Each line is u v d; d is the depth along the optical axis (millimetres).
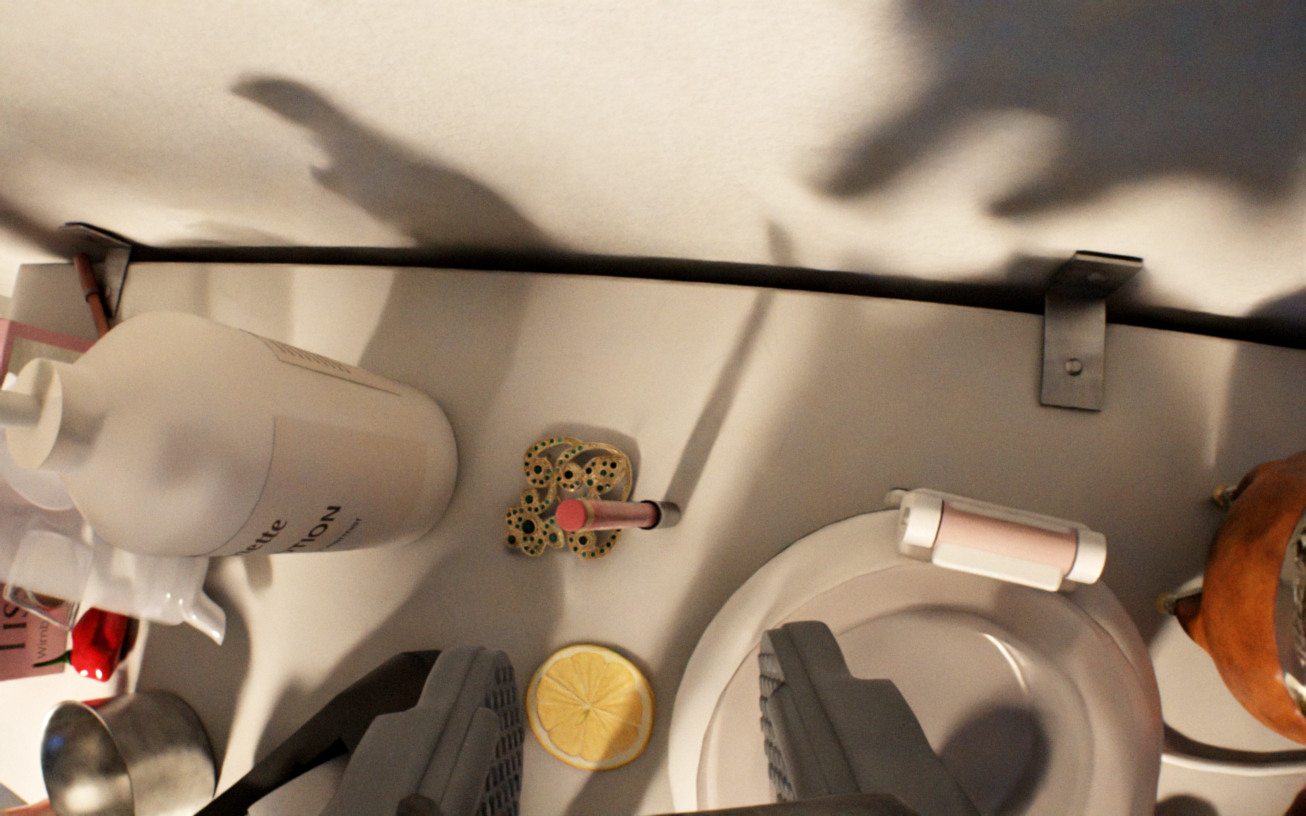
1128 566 235
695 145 200
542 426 297
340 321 330
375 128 211
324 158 238
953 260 254
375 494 245
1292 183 145
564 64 166
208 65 174
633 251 304
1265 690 149
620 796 268
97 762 308
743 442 277
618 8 141
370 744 86
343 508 231
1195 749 217
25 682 362
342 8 147
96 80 182
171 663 331
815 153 193
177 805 287
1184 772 217
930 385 263
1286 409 225
